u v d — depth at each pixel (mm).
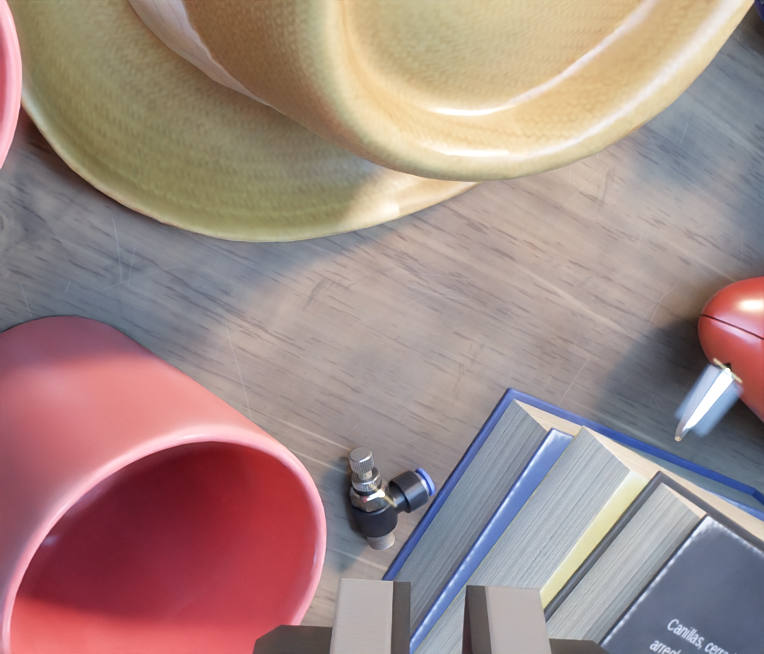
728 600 790
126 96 659
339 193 712
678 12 614
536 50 601
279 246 724
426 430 801
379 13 575
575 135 609
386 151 588
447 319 779
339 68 567
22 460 626
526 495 800
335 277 743
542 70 611
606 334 824
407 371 782
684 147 796
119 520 721
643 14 617
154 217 666
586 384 832
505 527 803
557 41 603
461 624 801
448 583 804
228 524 694
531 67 607
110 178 652
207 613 690
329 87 570
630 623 768
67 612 693
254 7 571
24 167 659
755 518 873
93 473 604
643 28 616
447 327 781
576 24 602
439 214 752
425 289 766
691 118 790
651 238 810
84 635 686
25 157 658
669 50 611
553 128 610
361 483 782
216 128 683
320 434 776
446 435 808
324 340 754
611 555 783
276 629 201
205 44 614
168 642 688
